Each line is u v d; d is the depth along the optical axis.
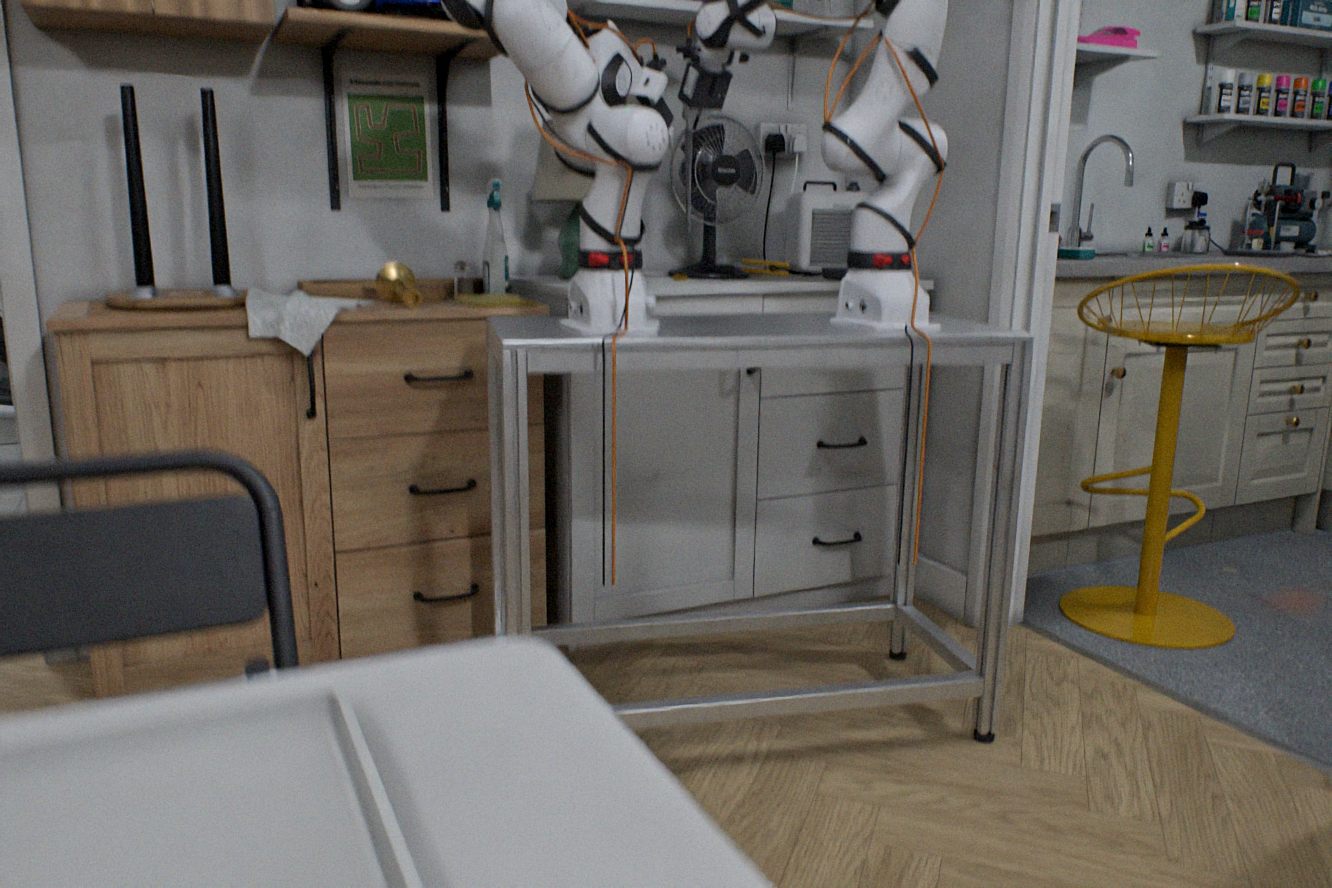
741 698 1.946
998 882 1.640
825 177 2.993
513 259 2.653
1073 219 3.329
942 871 1.666
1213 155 3.639
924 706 2.225
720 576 2.601
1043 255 2.455
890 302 1.927
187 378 2.018
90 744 0.539
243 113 2.324
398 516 2.243
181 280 2.339
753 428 2.545
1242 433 3.202
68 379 1.925
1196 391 3.076
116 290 2.289
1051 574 3.057
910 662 2.444
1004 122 2.425
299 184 2.403
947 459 2.720
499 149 2.582
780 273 2.810
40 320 2.239
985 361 1.892
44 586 0.899
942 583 2.757
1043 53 2.350
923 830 1.776
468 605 2.353
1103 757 2.024
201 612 0.943
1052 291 2.506
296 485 2.147
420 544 2.277
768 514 2.615
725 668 2.399
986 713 2.055
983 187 2.521
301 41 2.281
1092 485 2.970
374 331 2.143
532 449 2.343
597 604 2.460
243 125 2.329
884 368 2.677
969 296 2.596
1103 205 3.468
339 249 2.469
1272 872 1.673
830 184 2.820
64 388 1.925
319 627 2.219
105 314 1.949
